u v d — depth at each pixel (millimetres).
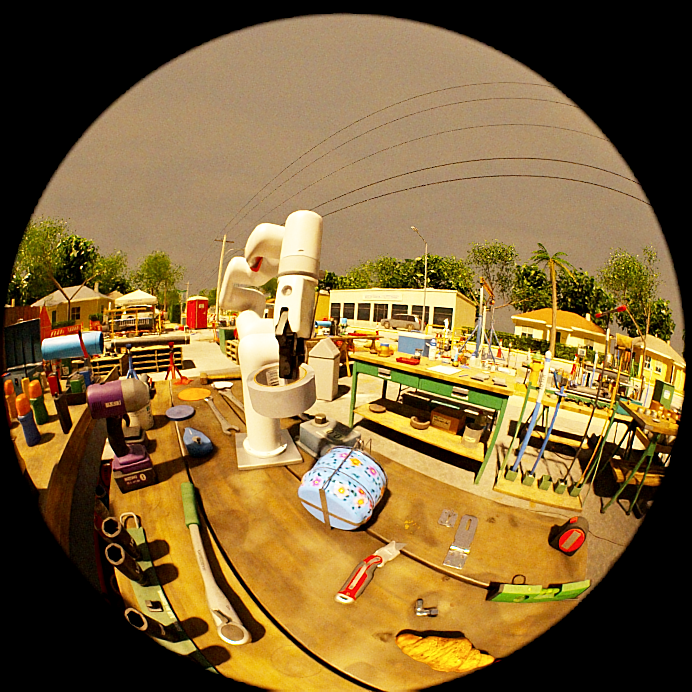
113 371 678
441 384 1575
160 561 141
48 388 293
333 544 292
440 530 310
